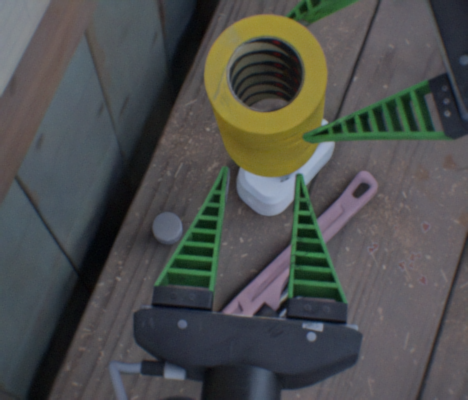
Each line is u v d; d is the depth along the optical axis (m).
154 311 0.578
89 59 0.816
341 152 1.005
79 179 0.917
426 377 0.930
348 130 0.616
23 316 0.891
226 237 0.973
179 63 1.174
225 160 1.001
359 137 0.612
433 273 0.963
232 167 0.999
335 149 1.006
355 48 1.046
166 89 1.156
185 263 0.610
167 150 1.004
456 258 0.968
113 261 0.964
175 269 0.600
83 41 0.783
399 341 0.940
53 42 0.655
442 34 0.575
